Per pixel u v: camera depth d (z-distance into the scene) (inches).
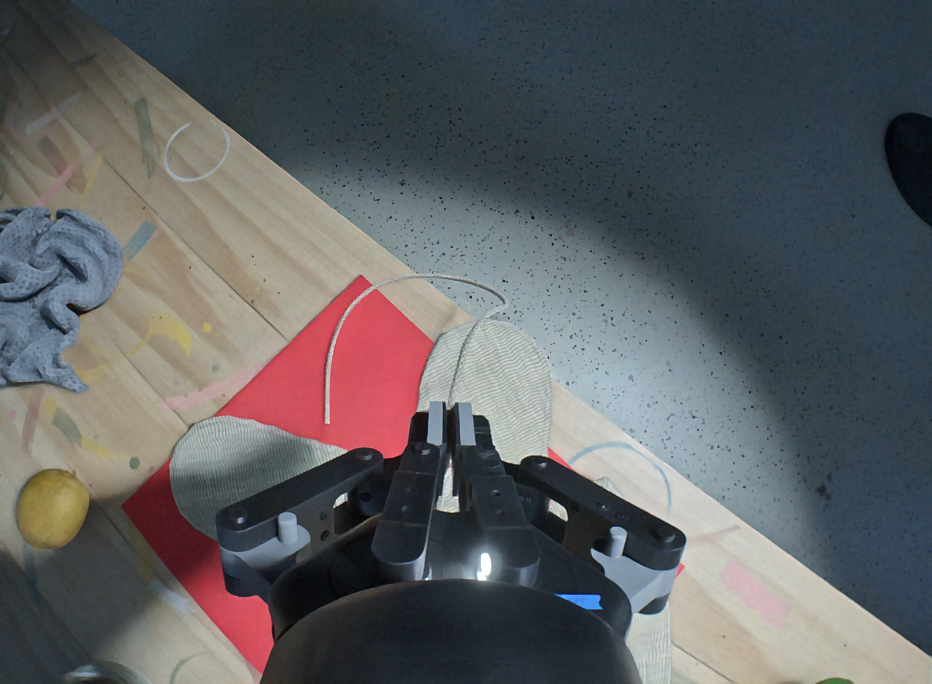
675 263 44.18
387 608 2.97
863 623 9.51
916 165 44.59
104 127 16.95
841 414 37.74
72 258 14.02
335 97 53.00
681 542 4.66
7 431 13.23
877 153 46.60
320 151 50.75
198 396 13.37
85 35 18.86
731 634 10.07
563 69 52.47
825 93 49.73
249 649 10.73
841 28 53.17
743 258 43.80
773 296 42.27
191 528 11.94
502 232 46.42
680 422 39.24
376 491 6.30
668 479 11.76
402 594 3.07
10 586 11.47
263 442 12.56
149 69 17.75
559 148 49.10
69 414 13.35
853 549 33.23
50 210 15.90
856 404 37.86
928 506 33.25
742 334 41.34
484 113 51.05
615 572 4.67
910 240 42.75
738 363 40.48
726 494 36.67
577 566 4.50
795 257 43.37
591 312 43.24
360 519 6.26
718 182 46.70
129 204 15.71
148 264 14.90
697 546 11.06
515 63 53.10
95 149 16.66
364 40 55.58
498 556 4.27
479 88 52.19
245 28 57.78
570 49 53.40
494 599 2.97
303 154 50.77
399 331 13.52
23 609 11.22
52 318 13.01
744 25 53.71
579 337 42.55
